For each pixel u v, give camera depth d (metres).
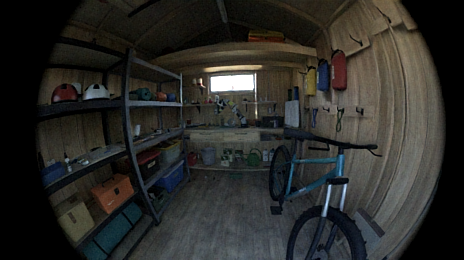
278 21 1.126
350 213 0.591
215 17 1.300
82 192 0.339
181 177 1.691
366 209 0.435
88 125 0.540
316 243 0.357
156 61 1.202
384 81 0.361
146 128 1.454
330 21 0.665
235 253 0.696
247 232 0.938
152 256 0.481
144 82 1.336
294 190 1.171
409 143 0.200
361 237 0.180
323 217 0.401
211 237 0.863
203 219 1.094
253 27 1.393
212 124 2.348
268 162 2.108
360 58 0.524
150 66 0.928
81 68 0.324
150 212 0.833
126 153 0.703
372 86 0.481
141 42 0.949
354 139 0.717
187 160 1.818
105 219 0.326
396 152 0.298
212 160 2.049
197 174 2.115
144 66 0.920
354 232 0.221
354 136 0.718
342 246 0.479
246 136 1.782
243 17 1.286
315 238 0.375
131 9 0.318
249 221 1.087
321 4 0.558
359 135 0.660
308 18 0.788
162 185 1.302
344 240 0.502
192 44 1.716
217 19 1.362
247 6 1.026
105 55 0.435
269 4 0.817
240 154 2.071
